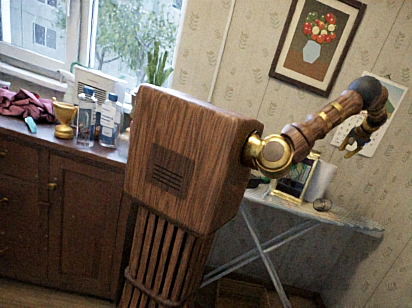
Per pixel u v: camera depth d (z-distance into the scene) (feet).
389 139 4.623
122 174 3.230
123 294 2.841
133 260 2.613
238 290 5.281
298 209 3.649
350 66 4.117
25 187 3.260
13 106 3.296
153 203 2.225
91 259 3.749
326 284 5.859
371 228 4.055
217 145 1.828
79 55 4.271
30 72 4.236
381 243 4.507
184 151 1.959
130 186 2.293
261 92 4.231
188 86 4.158
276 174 2.062
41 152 3.082
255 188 3.950
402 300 3.747
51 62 4.237
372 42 3.990
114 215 3.462
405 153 4.569
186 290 2.642
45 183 3.243
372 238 4.775
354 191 5.022
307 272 5.814
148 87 1.976
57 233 3.548
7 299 3.703
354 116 4.406
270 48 3.977
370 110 2.519
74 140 3.274
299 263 5.702
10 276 4.000
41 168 3.162
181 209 2.110
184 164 1.980
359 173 4.871
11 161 3.119
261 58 4.029
